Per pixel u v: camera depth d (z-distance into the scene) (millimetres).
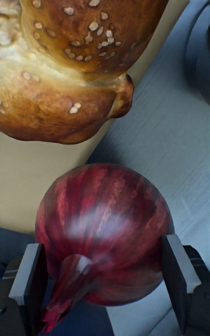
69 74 121
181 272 125
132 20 105
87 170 166
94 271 150
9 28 114
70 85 122
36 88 116
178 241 145
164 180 225
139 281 153
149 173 218
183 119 204
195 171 228
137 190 158
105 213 148
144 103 191
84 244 149
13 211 205
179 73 188
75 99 121
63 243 154
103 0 95
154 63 181
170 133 207
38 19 100
